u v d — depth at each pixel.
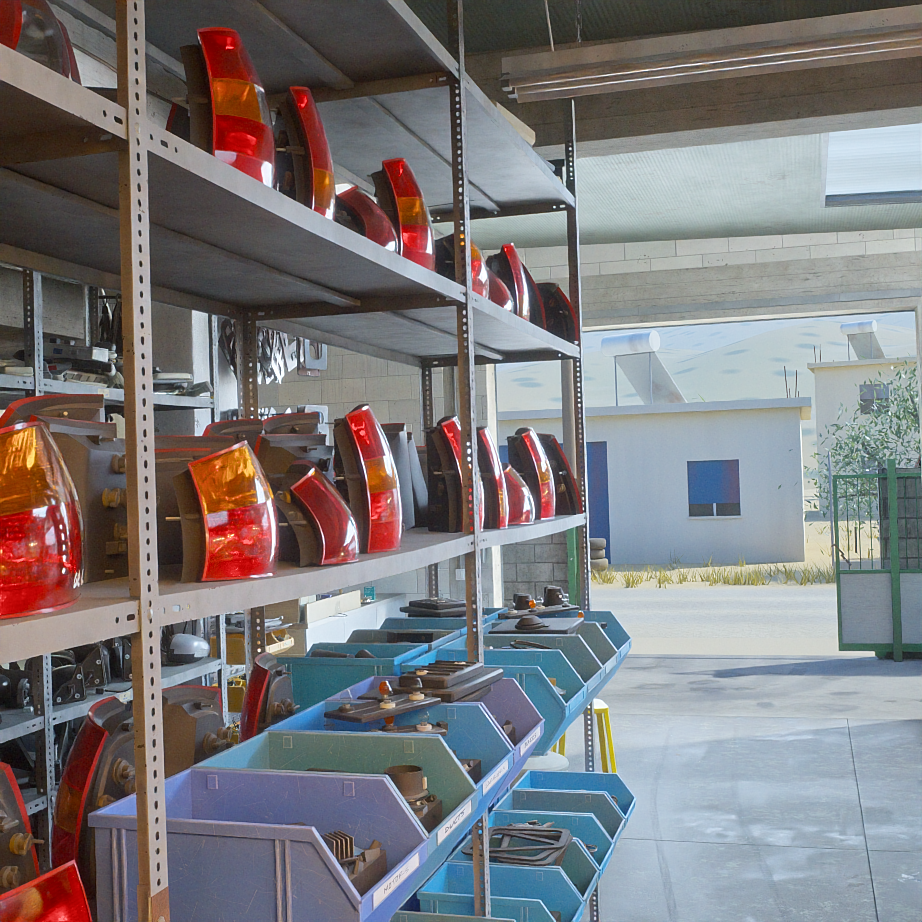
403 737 2.237
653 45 3.112
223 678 4.862
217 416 4.892
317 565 2.095
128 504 1.481
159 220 2.023
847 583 11.814
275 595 1.802
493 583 9.581
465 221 2.887
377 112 3.203
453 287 2.783
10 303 9.691
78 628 1.314
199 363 5.299
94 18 2.468
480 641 2.881
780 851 5.932
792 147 6.508
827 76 4.614
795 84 4.648
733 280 9.058
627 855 5.961
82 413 2.006
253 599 1.730
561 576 12.721
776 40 3.012
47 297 10.176
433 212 4.494
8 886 1.810
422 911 3.032
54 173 1.713
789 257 8.942
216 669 4.813
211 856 1.694
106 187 1.800
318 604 8.060
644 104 4.817
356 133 3.441
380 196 2.733
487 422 9.602
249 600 1.718
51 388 3.821
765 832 6.256
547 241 9.252
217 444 2.529
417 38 2.614
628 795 4.160
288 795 1.968
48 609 1.313
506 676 3.016
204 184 1.801
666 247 9.205
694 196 7.693
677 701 9.959
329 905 1.641
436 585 4.508
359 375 9.920
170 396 4.542
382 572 2.255
